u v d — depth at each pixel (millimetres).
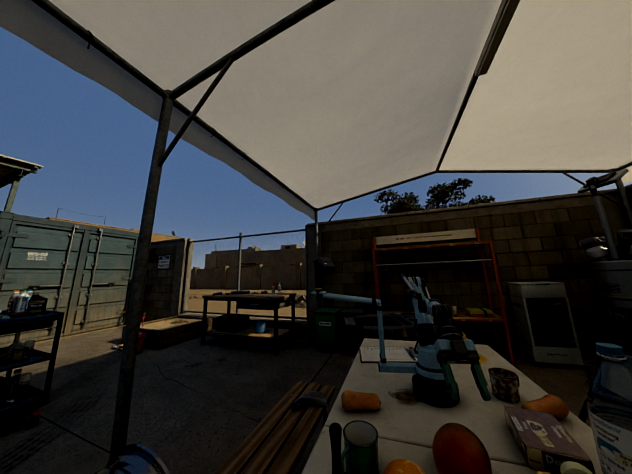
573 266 2682
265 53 1264
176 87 1343
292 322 3697
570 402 1691
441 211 3384
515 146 2481
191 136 1569
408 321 1932
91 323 4503
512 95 1807
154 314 5161
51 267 4005
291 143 2072
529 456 444
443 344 556
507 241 2993
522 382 786
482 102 1958
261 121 1749
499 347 2686
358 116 1868
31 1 830
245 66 1316
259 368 2621
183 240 5298
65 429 1548
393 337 3266
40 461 1260
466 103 1961
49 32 881
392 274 3453
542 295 2437
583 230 2715
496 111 2007
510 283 2751
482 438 534
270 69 1367
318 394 1244
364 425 511
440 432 457
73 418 1670
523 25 1314
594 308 2537
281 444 888
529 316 2458
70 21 905
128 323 1033
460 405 674
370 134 2126
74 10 900
